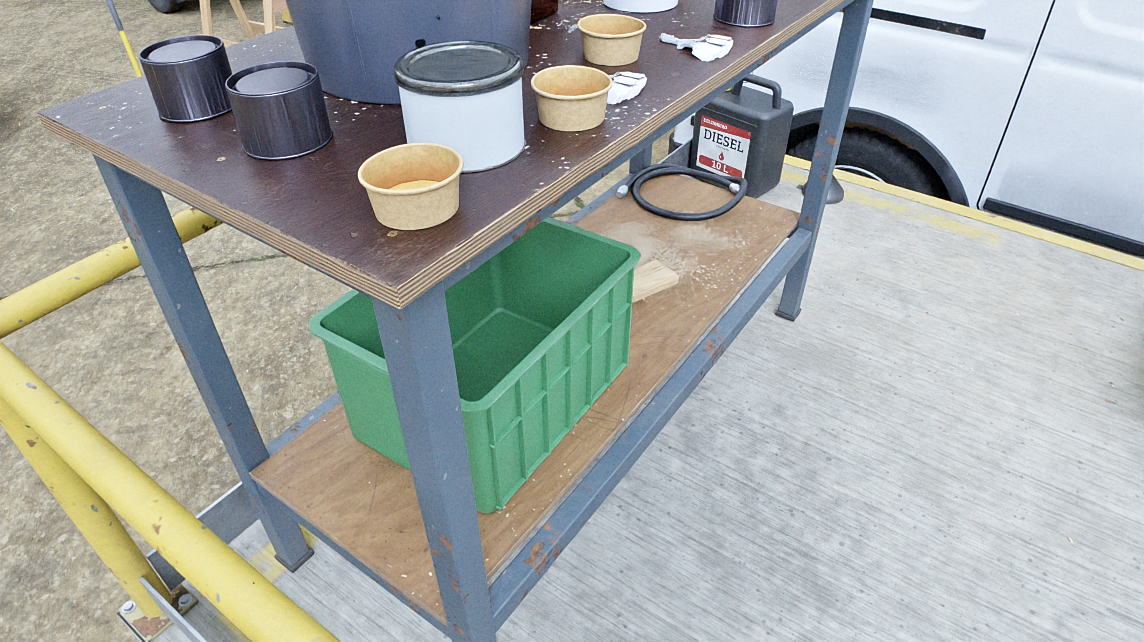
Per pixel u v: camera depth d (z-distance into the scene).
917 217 2.054
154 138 0.633
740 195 1.560
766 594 1.149
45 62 5.001
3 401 0.796
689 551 1.212
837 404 1.477
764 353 1.601
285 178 0.570
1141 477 1.318
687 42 0.804
